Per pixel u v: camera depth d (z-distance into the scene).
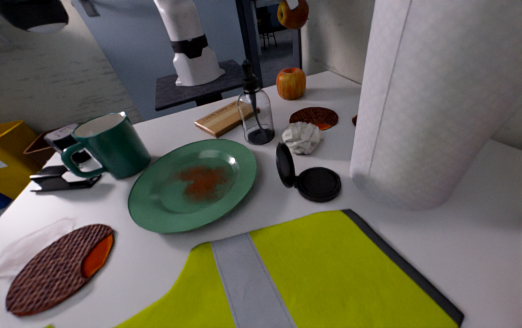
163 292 0.222
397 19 0.164
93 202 0.344
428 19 0.149
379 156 0.234
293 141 0.350
